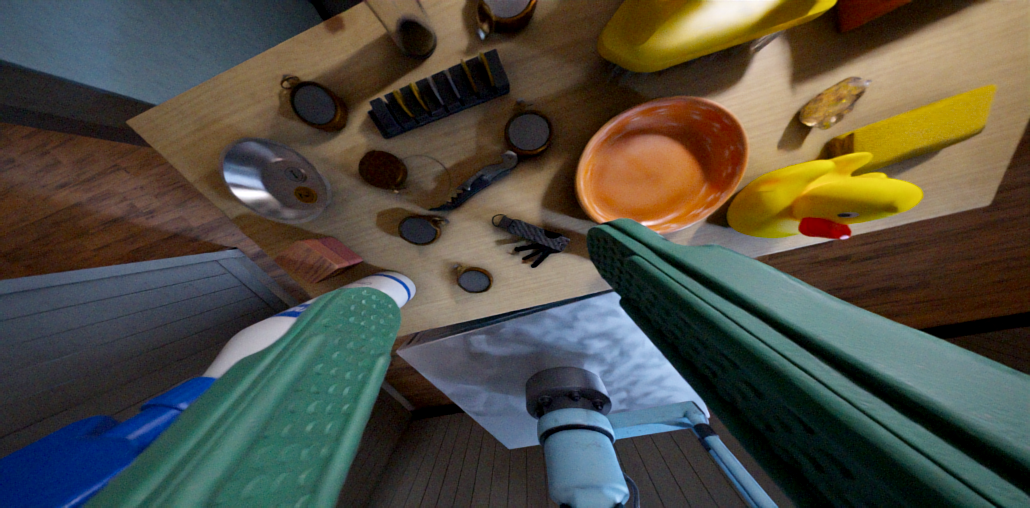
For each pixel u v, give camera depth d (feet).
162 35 0.950
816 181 0.574
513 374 1.293
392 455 5.021
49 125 0.793
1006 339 3.823
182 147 0.706
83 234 3.983
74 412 2.268
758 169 0.687
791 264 3.852
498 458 4.296
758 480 3.049
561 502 0.808
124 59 0.807
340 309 0.186
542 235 0.754
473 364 1.264
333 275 0.819
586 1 0.533
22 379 2.124
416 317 0.998
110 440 0.276
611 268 0.188
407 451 4.996
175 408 0.330
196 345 3.161
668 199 0.708
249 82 0.624
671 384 1.293
